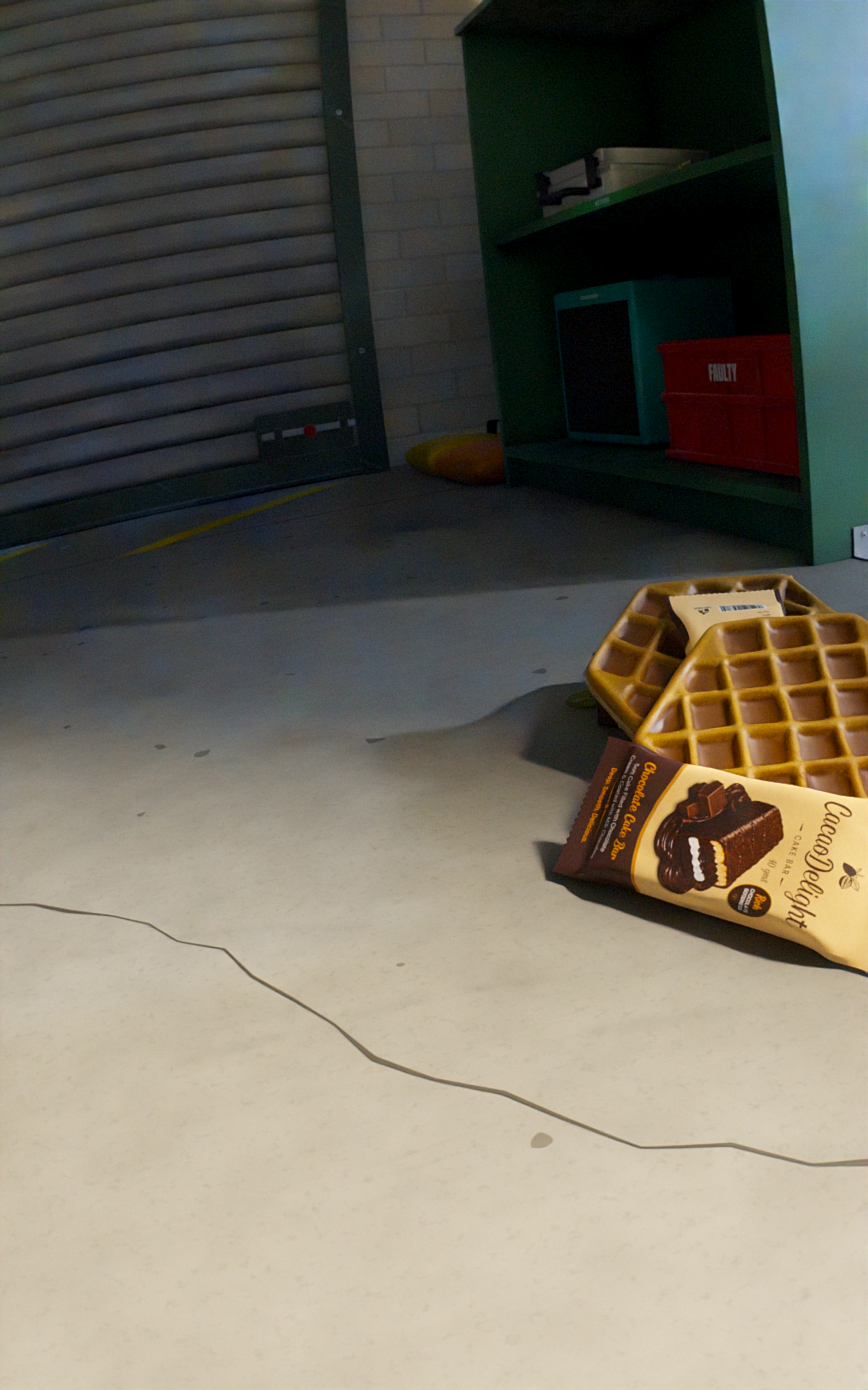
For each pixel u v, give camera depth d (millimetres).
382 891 500
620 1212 285
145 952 449
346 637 972
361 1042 381
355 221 2171
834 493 1056
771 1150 306
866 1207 274
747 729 527
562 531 1385
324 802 609
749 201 1373
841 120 954
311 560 1379
